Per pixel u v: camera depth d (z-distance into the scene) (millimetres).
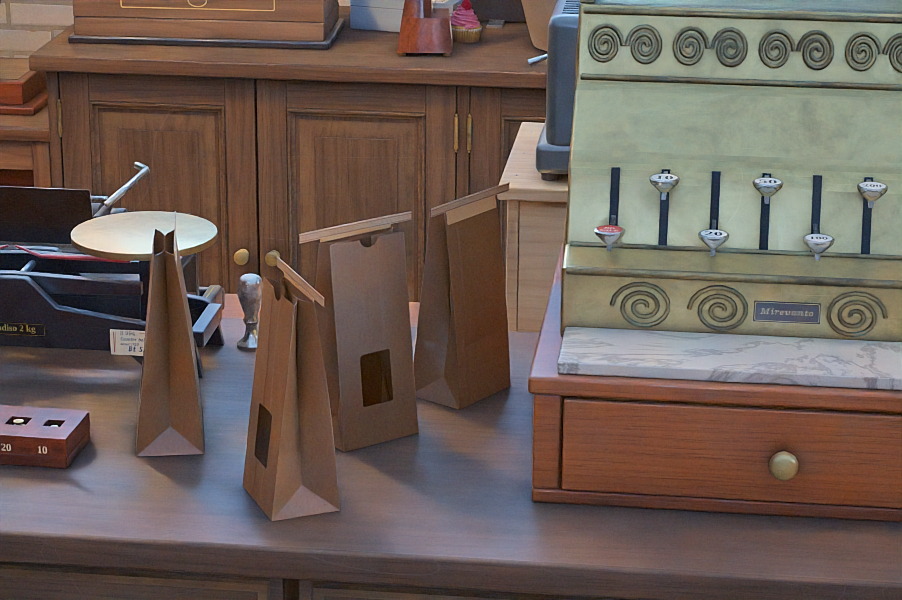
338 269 2088
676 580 1886
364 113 4079
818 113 2091
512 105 4043
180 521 1972
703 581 1883
